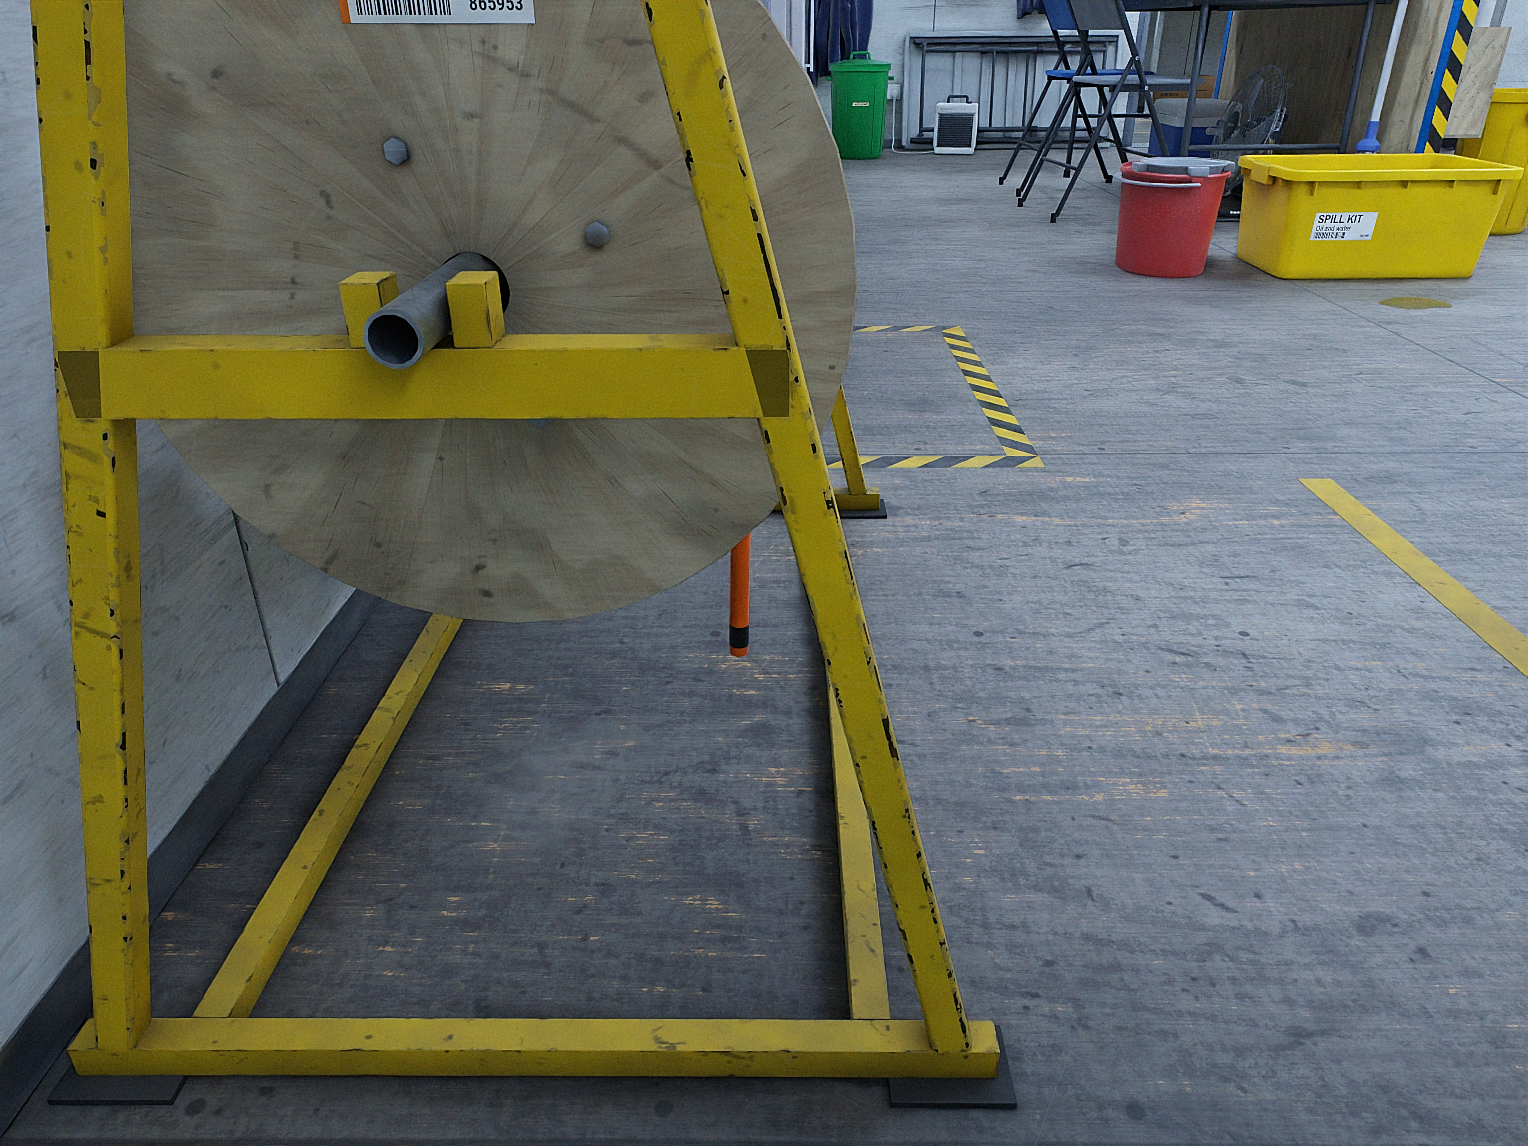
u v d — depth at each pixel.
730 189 0.440
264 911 0.791
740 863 0.877
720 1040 0.687
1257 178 2.923
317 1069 0.692
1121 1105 0.678
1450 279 2.869
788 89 0.507
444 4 0.492
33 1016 0.692
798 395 0.481
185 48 0.502
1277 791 0.956
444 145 0.520
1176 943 0.798
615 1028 0.696
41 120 0.432
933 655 1.166
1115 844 0.895
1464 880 0.855
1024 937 0.804
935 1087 0.684
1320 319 2.491
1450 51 3.131
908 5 5.816
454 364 0.476
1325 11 3.843
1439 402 1.937
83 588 0.530
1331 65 3.800
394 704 1.034
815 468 0.497
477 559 0.624
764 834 0.908
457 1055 0.685
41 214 0.701
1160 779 0.972
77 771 0.735
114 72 0.435
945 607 1.263
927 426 1.841
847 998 0.754
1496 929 0.809
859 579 1.329
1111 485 1.597
